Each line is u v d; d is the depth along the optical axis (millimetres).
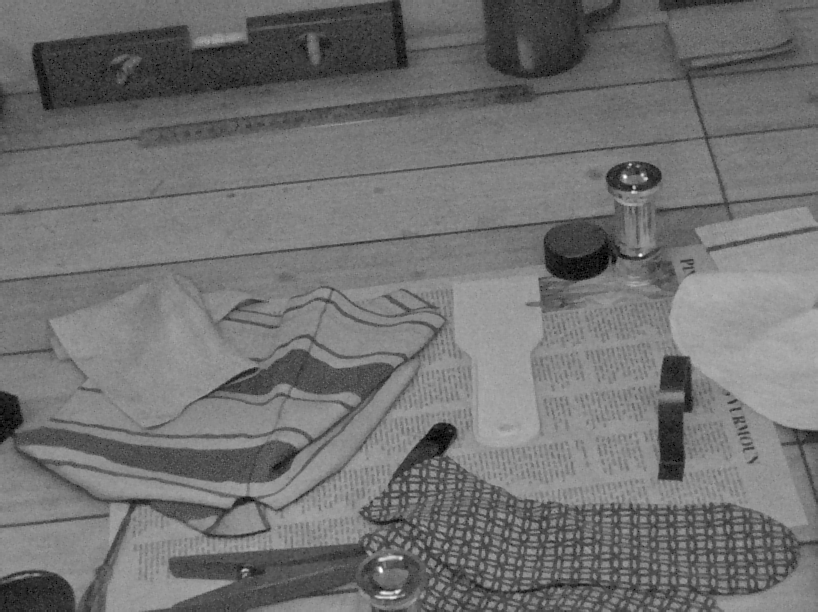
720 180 1583
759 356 1398
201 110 1735
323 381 1410
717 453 1336
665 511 1292
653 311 1460
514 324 1461
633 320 1454
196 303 1469
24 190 1664
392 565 1172
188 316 1460
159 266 1562
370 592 1152
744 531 1269
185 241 1585
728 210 1553
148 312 1480
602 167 1610
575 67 1732
